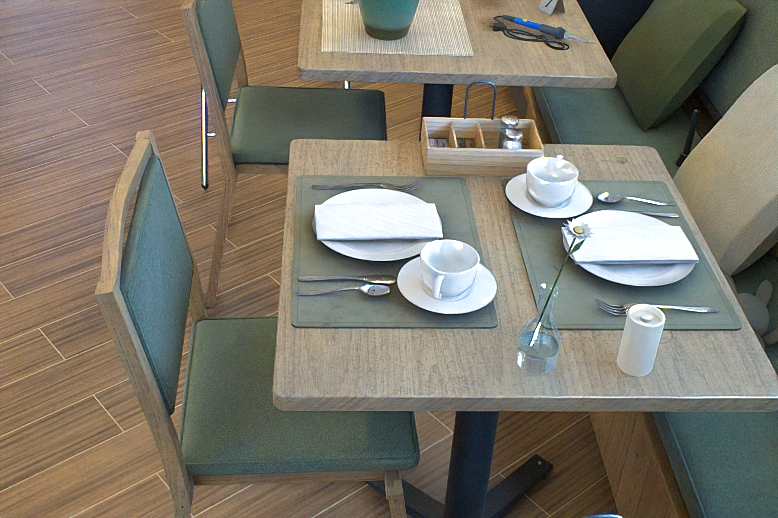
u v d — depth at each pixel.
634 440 1.929
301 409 1.317
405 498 2.077
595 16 2.915
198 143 3.355
